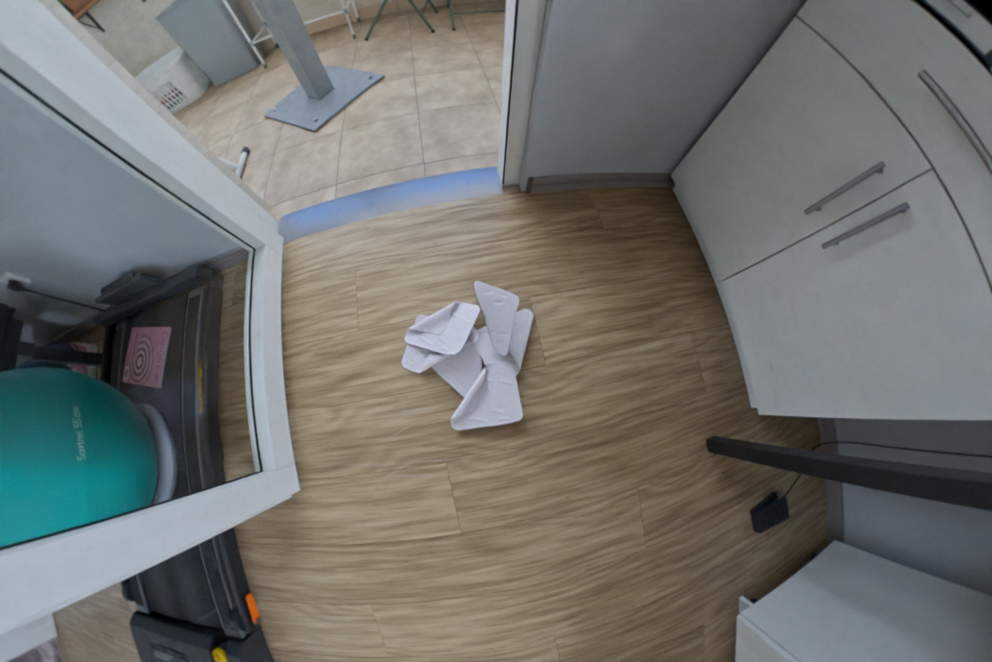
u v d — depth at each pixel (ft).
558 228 2.385
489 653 1.605
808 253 1.207
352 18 3.416
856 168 0.757
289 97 2.833
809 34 0.642
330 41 3.304
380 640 1.602
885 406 0.812
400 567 1.766
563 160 2.115
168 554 0.746
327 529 1.807
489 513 1.881
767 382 1.709
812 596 1.220
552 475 1.948
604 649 1.603
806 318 1.312
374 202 2.401
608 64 1.238
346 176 2.501
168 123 1.092
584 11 0.918
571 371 2.115
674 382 2.108
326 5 3.021
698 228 2.168
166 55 2.387
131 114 0.668
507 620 1.682
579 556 1.808
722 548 1.786
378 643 1.594
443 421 2.020
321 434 1.970
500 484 1.929
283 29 1.764
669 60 1.172
